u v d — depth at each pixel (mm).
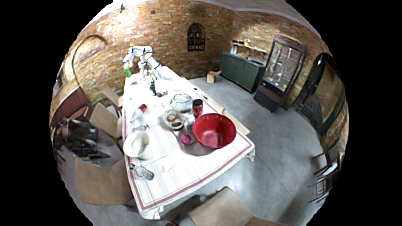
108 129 928
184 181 515
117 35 1202
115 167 764
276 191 961
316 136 1587
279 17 1018
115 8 567
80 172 364
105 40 1136
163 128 780
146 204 396
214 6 1630
